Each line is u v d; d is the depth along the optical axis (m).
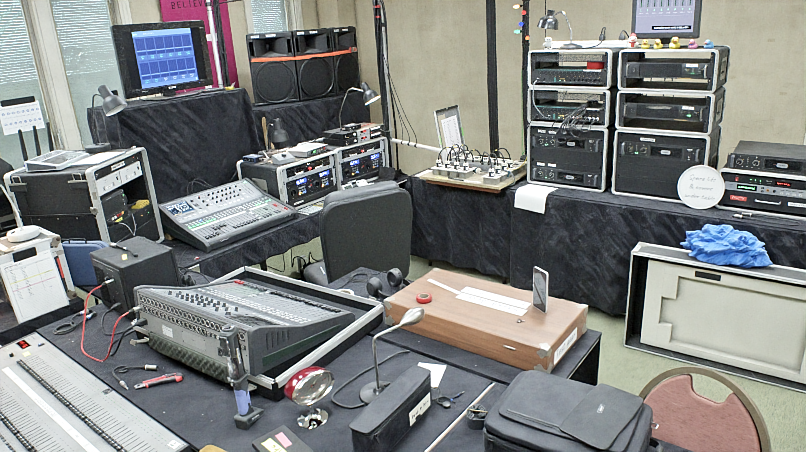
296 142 5.084
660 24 3.208
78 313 2.504
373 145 4.358
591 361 2.212
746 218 3.000
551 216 3.626
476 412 1.714
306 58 5.132
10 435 1.753
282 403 1.847
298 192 3.819
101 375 2.051
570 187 3.682
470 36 5.538
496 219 4.024
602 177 3.529
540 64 3.715
